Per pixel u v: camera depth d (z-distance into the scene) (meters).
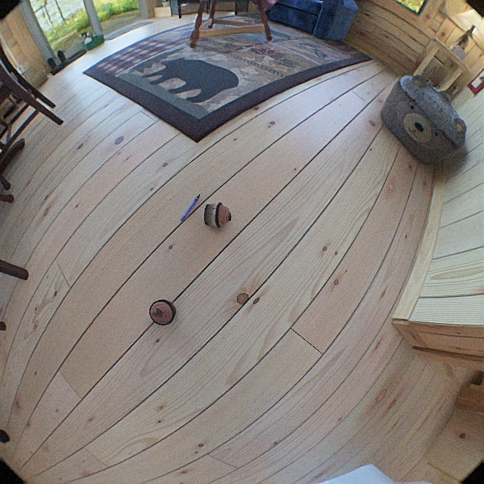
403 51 0.829
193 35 0.681
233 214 0.517
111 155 0.544
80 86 0.680
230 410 0.384
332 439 0.355
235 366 0.420
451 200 0.474
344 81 0.783
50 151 0.542
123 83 0.651
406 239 0.545
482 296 0.189
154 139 0.567
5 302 0.358
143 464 0.279
